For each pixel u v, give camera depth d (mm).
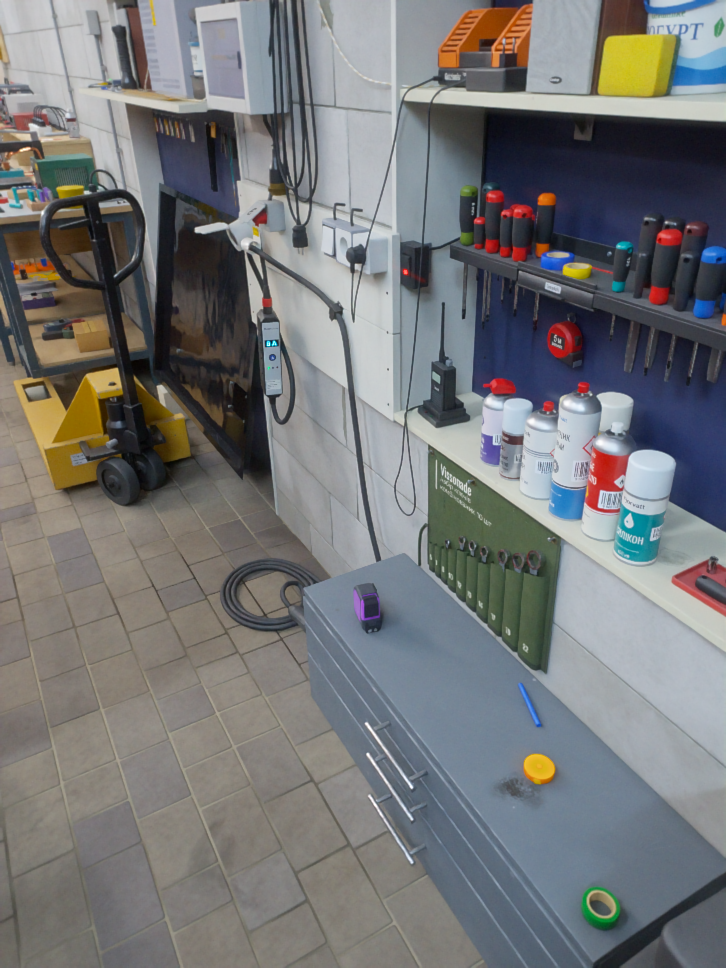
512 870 1141
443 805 1307
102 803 1666
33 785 1713
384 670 1476
